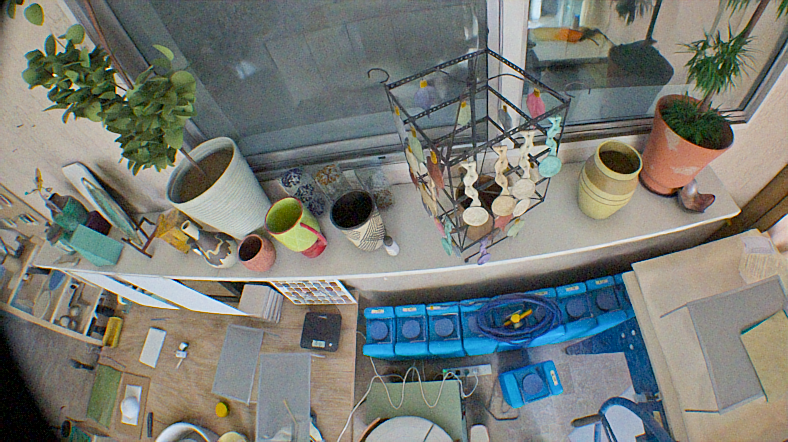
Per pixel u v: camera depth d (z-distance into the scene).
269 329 1.170
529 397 1.000
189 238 0.593
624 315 1.120
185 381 0.980
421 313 1.246
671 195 0.599
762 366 0.442
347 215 0.587
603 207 0.528
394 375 1.404
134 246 0.594
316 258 0.597
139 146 0.343
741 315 0.538
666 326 0.691
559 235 0.581
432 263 0.571
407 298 1.513
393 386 1.084
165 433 0.777
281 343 1.127
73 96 0.261
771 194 0.936
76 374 1.219
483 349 1.200
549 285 1.573
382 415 1.004
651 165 0.573
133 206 0.706
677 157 0.495
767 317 0.512
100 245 0.570
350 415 0.928
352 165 0.645
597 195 0.519
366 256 0.593
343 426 0.901
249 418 0.901
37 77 0.228
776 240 0.847
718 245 0.809
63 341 1.383
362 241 0.553
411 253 0.589
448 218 0.404
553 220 0.605
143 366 1.001
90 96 0.275
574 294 1.235
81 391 1.140
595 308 1.202
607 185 0.497
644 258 1.446
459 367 1.416
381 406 1.029
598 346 0.987
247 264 0.527
